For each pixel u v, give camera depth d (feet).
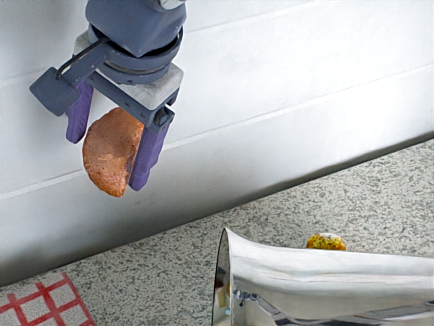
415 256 2.347
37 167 2.694
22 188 2.735
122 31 1.780
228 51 2.748
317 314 2.113
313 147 3.303
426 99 3.445
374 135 3.441
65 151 2.704
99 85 2.035
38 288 2.696
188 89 2.777
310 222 3.142
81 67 1.818
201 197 3.182
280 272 2.185
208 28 2.654
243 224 3.129
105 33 1.817
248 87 2.905
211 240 3.064
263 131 3.098
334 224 3.135
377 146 3.503
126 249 3.025
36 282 2.901
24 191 2.740
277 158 3.242
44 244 2.947
